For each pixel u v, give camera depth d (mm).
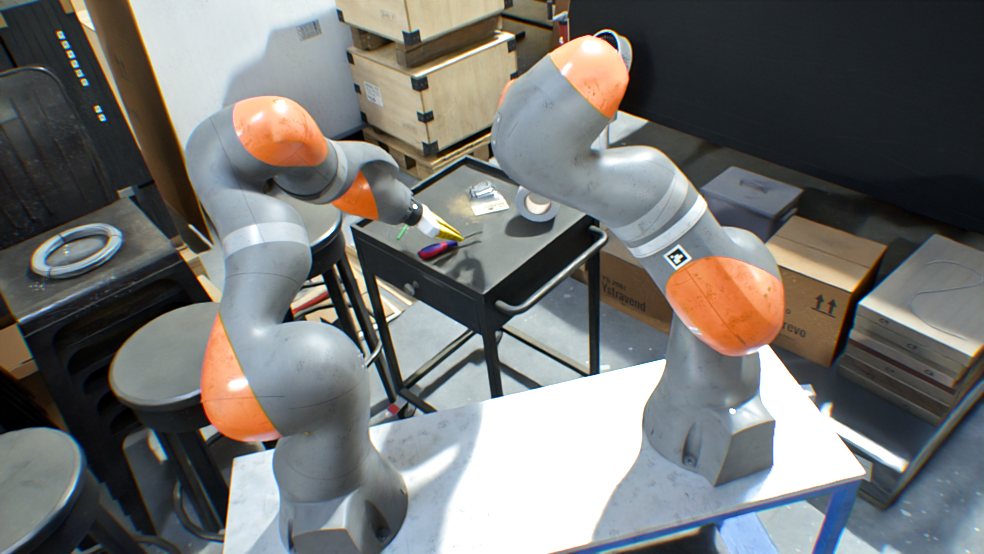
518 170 948
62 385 1696
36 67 1797
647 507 1229
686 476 1271
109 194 1988
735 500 1223
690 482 1260
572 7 2909
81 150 1906
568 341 2543
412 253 1770
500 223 1836
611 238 2588
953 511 1879
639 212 986
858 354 1949
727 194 2504
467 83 3347
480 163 2064
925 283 1905
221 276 3087
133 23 2664
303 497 1123
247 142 1115
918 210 2207
